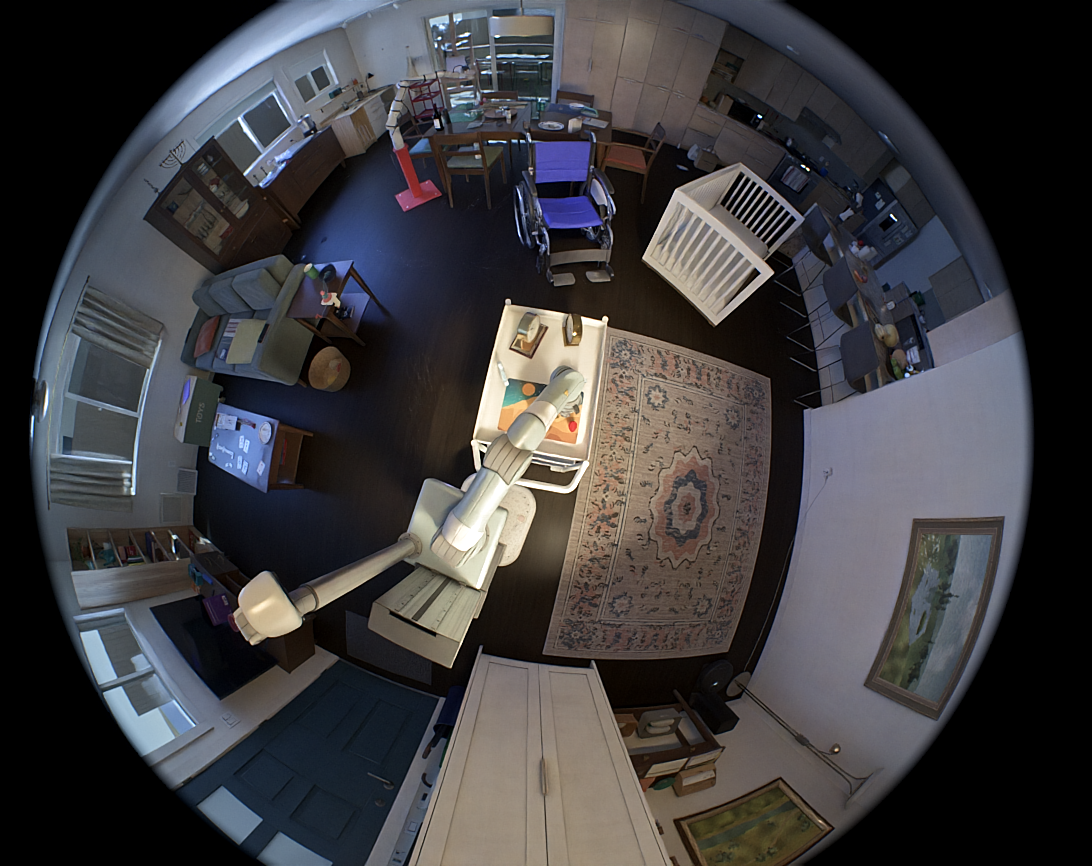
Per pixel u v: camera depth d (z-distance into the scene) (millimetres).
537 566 1749
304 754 565
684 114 1818
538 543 1770
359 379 1915
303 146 1482
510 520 1551
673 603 1700
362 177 2312
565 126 1454
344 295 1838
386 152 2400
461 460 1839
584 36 981
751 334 1994
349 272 1505
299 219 2164
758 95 995
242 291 1268
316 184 2066
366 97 1759
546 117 1484
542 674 1431
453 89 2036
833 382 1754
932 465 510
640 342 1953
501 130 1436
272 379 1686
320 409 1884
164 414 1284
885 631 527
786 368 1958
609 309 1993
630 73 1435
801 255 1984
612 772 640
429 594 702
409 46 1132
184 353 1367
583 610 1702
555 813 421
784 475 1826
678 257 1666
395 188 2237
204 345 1431
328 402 1891
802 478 1822
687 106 1668
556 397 658
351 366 1930
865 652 605
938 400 463
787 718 905
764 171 2093
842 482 1355
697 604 1694
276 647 1146
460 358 1933
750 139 1705
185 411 1457
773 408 1903
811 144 1265
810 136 1141
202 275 1342
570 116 1495
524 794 520
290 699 915
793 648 1288
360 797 467
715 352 1959
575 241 2088
